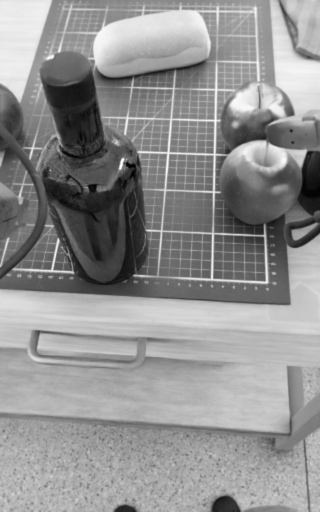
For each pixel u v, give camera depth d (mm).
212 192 479
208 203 472
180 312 419
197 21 545
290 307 417
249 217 427
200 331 421
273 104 449
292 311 415
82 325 431
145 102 546
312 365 552
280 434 1006
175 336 436
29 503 1124
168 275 434
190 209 469
